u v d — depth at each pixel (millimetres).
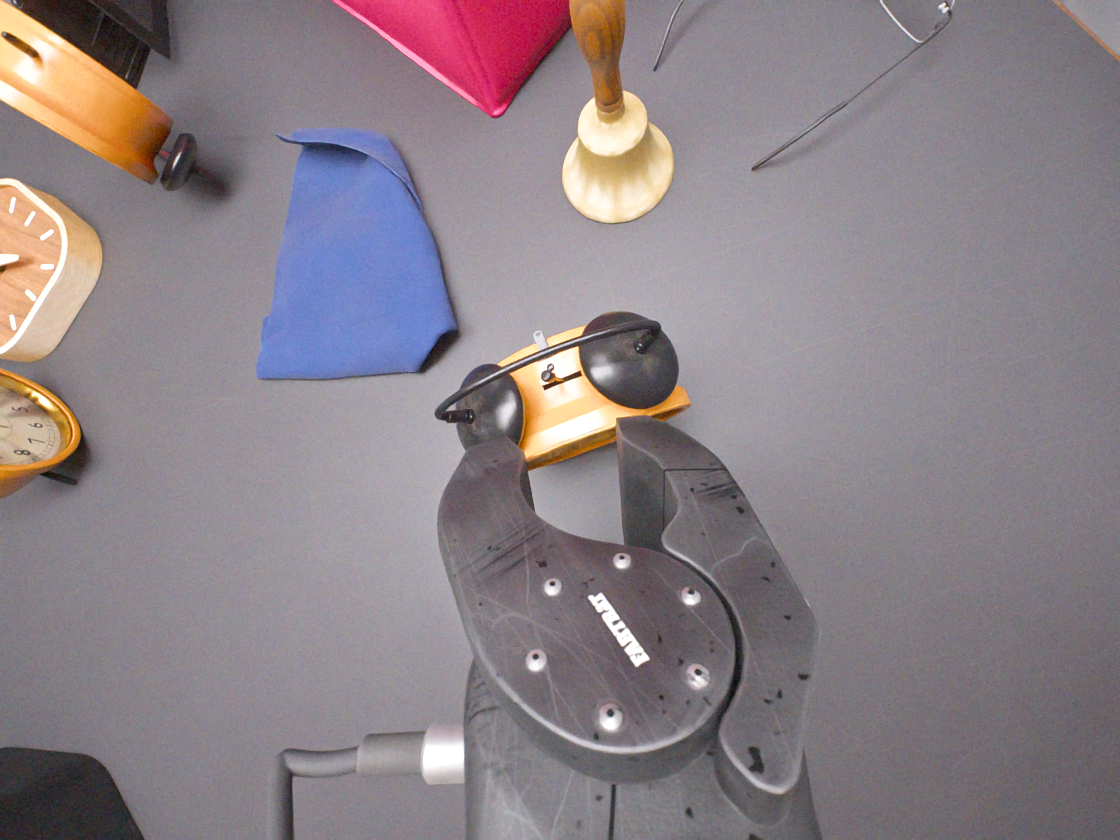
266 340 376
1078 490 267
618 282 332
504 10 297
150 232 421
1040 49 293
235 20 426
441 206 365
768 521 298
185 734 364
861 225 304
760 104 324
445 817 319
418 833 321
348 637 345
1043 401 275
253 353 386
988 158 293
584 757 71
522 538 110
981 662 268
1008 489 274
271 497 370
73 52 285
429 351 355
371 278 342
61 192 448
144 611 383
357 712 338
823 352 301
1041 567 267
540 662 81
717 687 75
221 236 404
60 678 393
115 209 432
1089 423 269
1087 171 281
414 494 346
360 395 363
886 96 309
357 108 390
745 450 305
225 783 354
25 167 462
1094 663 258
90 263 419
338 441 363
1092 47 287
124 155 319
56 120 285
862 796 273
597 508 319
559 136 352
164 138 352
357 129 369
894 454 287
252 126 410
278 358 366
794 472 298
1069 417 271
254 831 345
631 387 196
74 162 449
